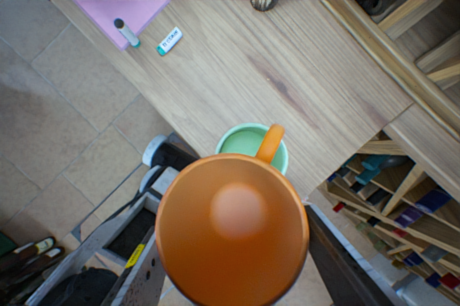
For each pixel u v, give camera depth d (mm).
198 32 304
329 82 303
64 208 1217
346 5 277
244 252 148
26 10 1158
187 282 95
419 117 303
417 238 690
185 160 989
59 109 1185
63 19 1156
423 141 304
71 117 1185
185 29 304
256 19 301
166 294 1234
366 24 276
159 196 531
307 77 303
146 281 84
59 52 1167
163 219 101
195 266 112
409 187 444
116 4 304
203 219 162
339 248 72
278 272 99
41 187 1213
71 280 370
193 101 310
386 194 645
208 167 115
